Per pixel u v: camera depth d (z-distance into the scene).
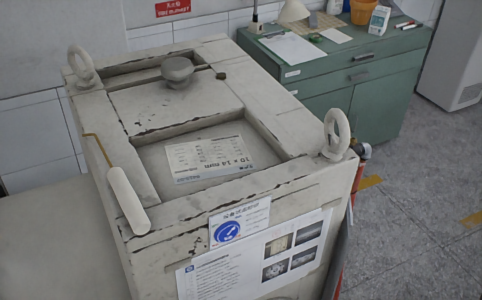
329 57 2.043
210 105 0.854
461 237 2.196
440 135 2.849
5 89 1.533
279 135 0.780
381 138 2.662
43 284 0.789
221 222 0.663
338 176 0.741
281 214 0.731
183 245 0.659
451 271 2.039
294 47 2.077
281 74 1.970
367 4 2.186
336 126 2.386
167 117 0.821
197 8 2.101
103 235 0.832
